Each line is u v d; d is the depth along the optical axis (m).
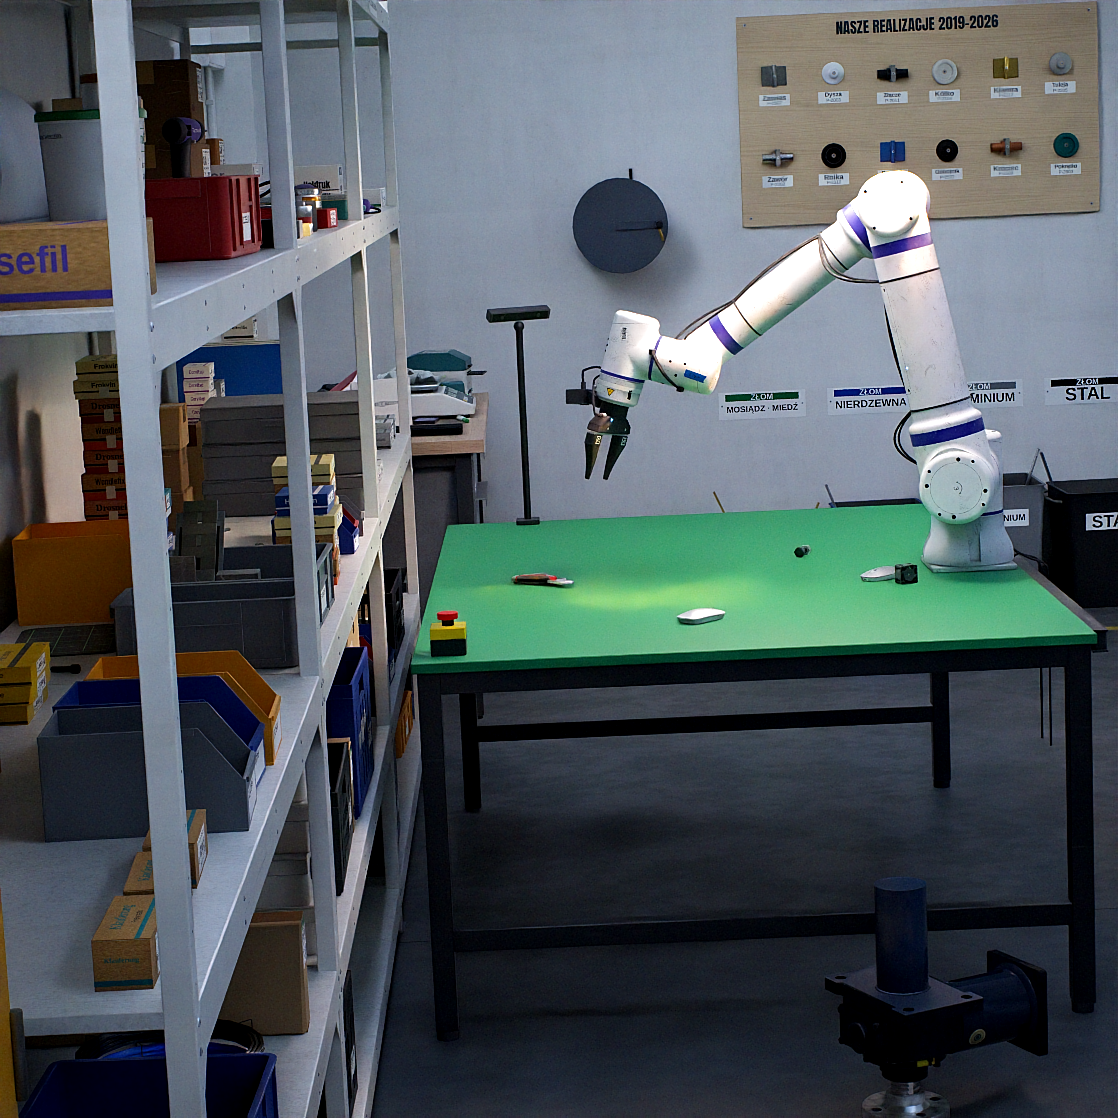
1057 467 9.702
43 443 5.044
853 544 6.198
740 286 9.584
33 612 4.507
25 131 3.386
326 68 9.444
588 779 7.173
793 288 5.741
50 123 2.897
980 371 9.644
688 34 9.445
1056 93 9.479
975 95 9.475
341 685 4.895
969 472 5.530
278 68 3.812
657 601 5.535
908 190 5.477
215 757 3.025
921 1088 4.591
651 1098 4.735
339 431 5.771
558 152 9.501
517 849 6.481
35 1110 3.196
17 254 2.376
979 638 4.965
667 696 8.218
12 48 4.916
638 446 9.667
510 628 5.296
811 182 9.513
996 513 5.752
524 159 9.503
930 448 5.560
